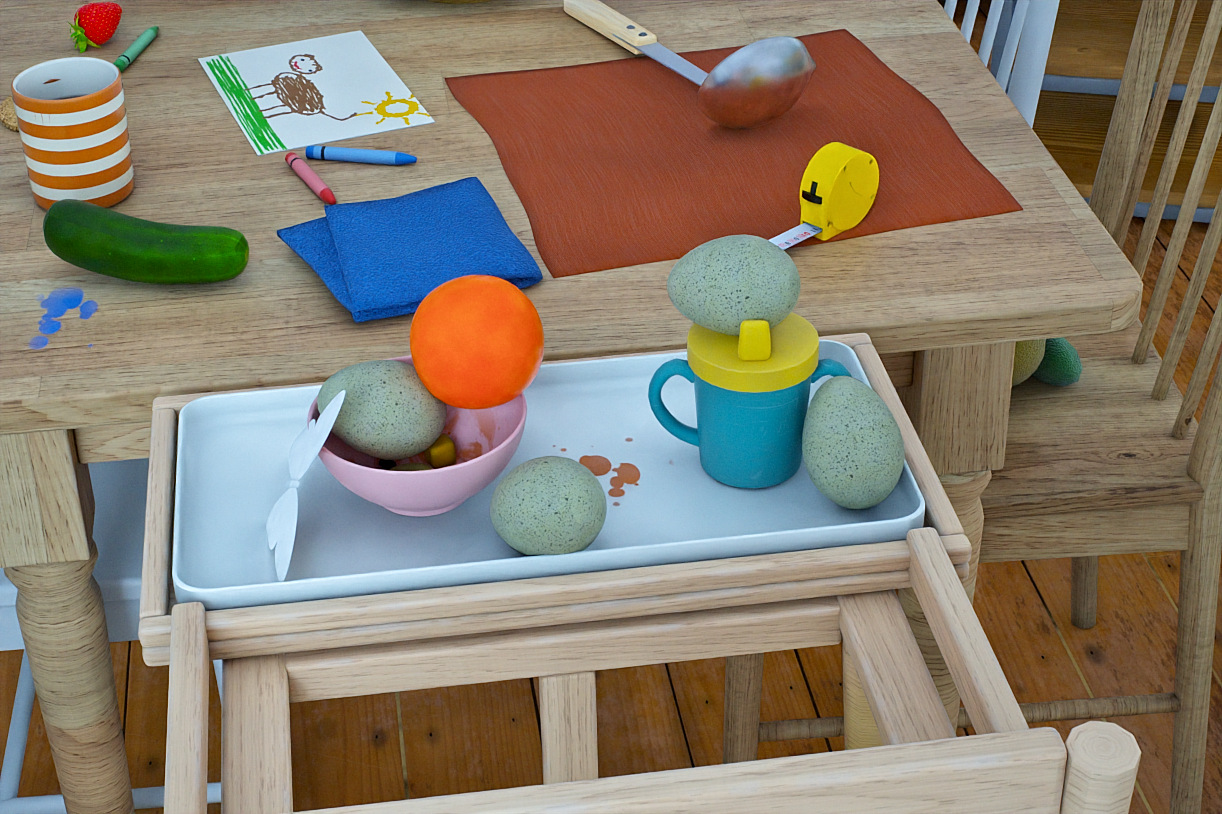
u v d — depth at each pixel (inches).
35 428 55.18
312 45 73.77
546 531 46.71
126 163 63.74
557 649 47.37
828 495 49.14
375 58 72.70
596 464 51.47
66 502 60.23
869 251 60.58
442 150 66.64
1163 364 74.52
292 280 59.80
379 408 48.97
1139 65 78.56
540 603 46.87
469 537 49.12
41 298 59.22
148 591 46.93
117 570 67.89
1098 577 95.92
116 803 67.08
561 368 54.07
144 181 65.24
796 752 86.53
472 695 89.93
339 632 46.56
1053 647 91.82
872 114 68.20
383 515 49.91
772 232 61.57
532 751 86.89
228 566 48.35
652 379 50.24
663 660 47.98
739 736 74.86
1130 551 72.41
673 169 65.16
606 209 62.99
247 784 43.31
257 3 77.28
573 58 72.48
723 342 49.43
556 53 72.87
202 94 70.61
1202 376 71.66
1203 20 123.97
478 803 31.96
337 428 49.32
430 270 58.30
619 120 68.19
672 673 90.87
